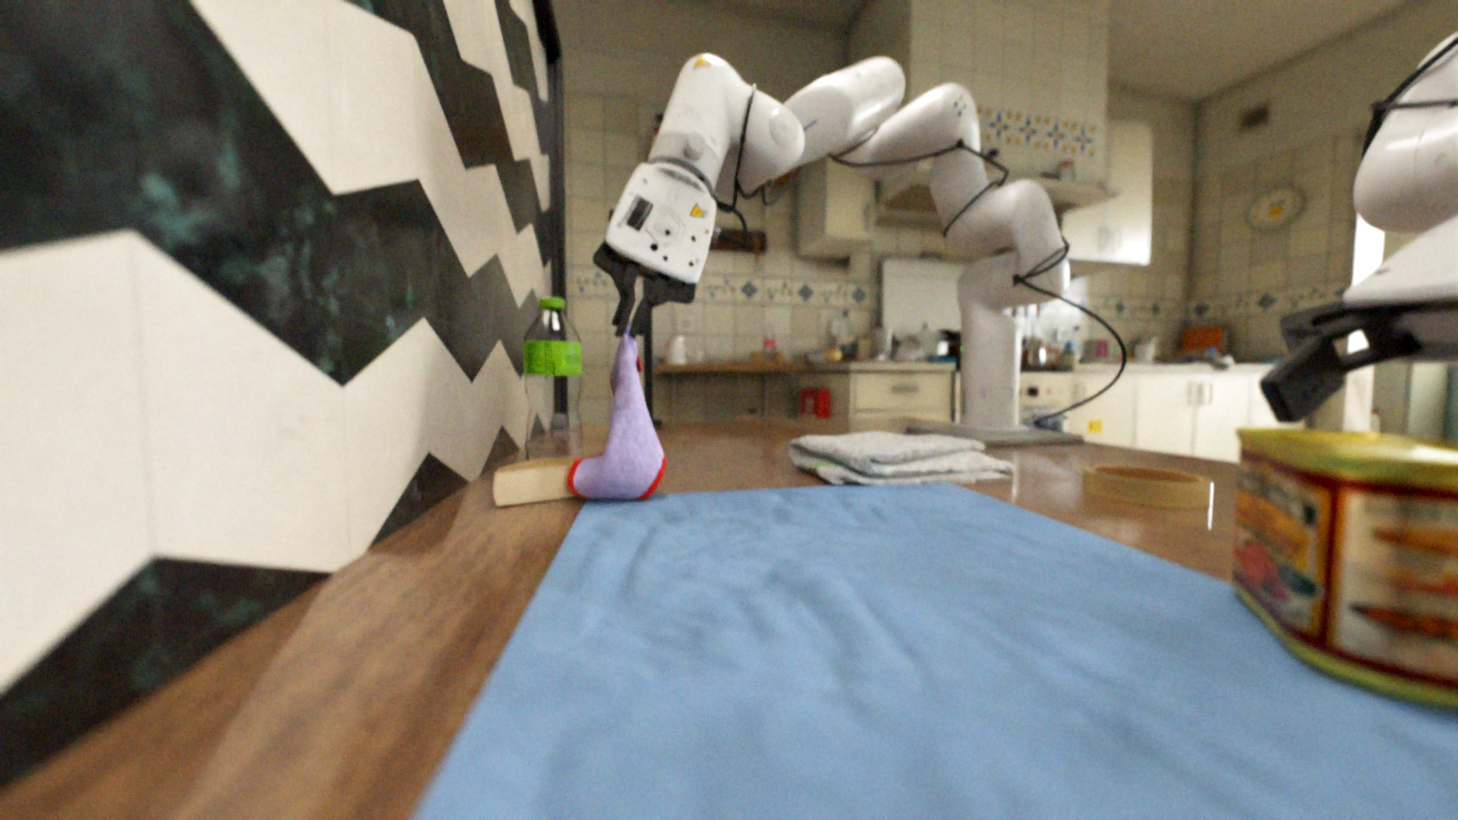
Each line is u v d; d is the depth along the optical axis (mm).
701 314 2157
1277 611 185
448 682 163
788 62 2208
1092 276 2725
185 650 169
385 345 311
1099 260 2331
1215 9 2138
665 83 2071
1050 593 227
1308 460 168
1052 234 697
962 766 127
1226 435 2247
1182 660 174
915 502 392
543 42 938
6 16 122
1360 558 156
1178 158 2857
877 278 2376
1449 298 211
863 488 442
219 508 184
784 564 263
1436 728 140
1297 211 2435
